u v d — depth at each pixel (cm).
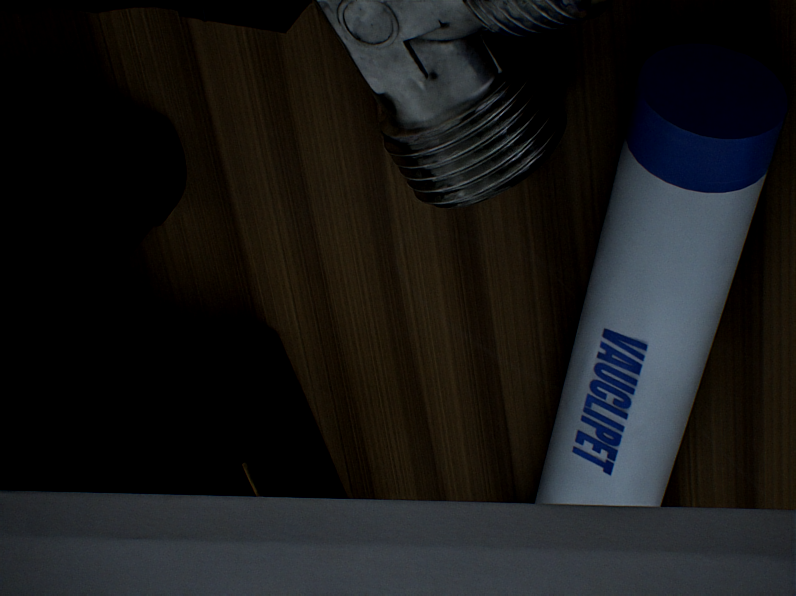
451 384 28.5
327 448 30.6
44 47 27.2
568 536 7.4
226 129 26.9
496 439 28.9
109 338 30.1
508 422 28.5
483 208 26.0
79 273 25.6
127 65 26.8
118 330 30.2
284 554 7.2
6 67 27.8
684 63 22.5
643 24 23.1
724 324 25.7
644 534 7.5
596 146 24.5
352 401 29.6
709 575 7.1
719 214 22.5
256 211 27.7
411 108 22.7
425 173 23.1
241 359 28.7
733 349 25.9
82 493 7.8
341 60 25.2
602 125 24.3
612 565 7.2
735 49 22.8
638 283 23.4
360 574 7.1
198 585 7.0
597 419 25.3
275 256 28.2
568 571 7.1
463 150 22.7
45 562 7.2
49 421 28.9
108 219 26.1
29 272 24.9
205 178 27.7
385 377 28.9
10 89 27.5
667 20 22.9
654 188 22.4
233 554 7.2
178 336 29.6
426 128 22.7
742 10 22.4
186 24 25.9
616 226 23.3
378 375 29.0
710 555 7.3
